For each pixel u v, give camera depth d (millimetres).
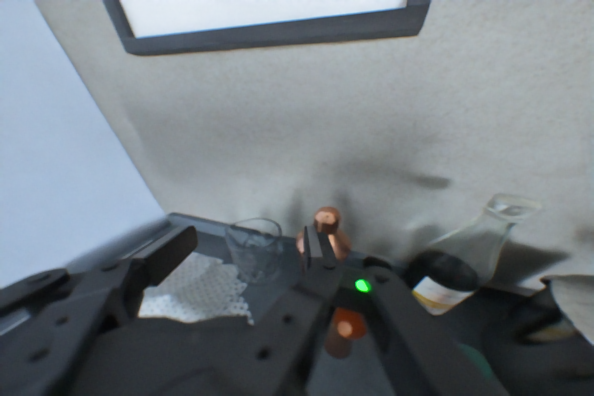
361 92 212
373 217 316
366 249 371
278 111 254
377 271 67
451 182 243
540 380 187
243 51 222
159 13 215
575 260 257
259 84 240
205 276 347
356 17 163
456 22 160
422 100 200
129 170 422
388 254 361
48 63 284
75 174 341
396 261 355
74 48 289
